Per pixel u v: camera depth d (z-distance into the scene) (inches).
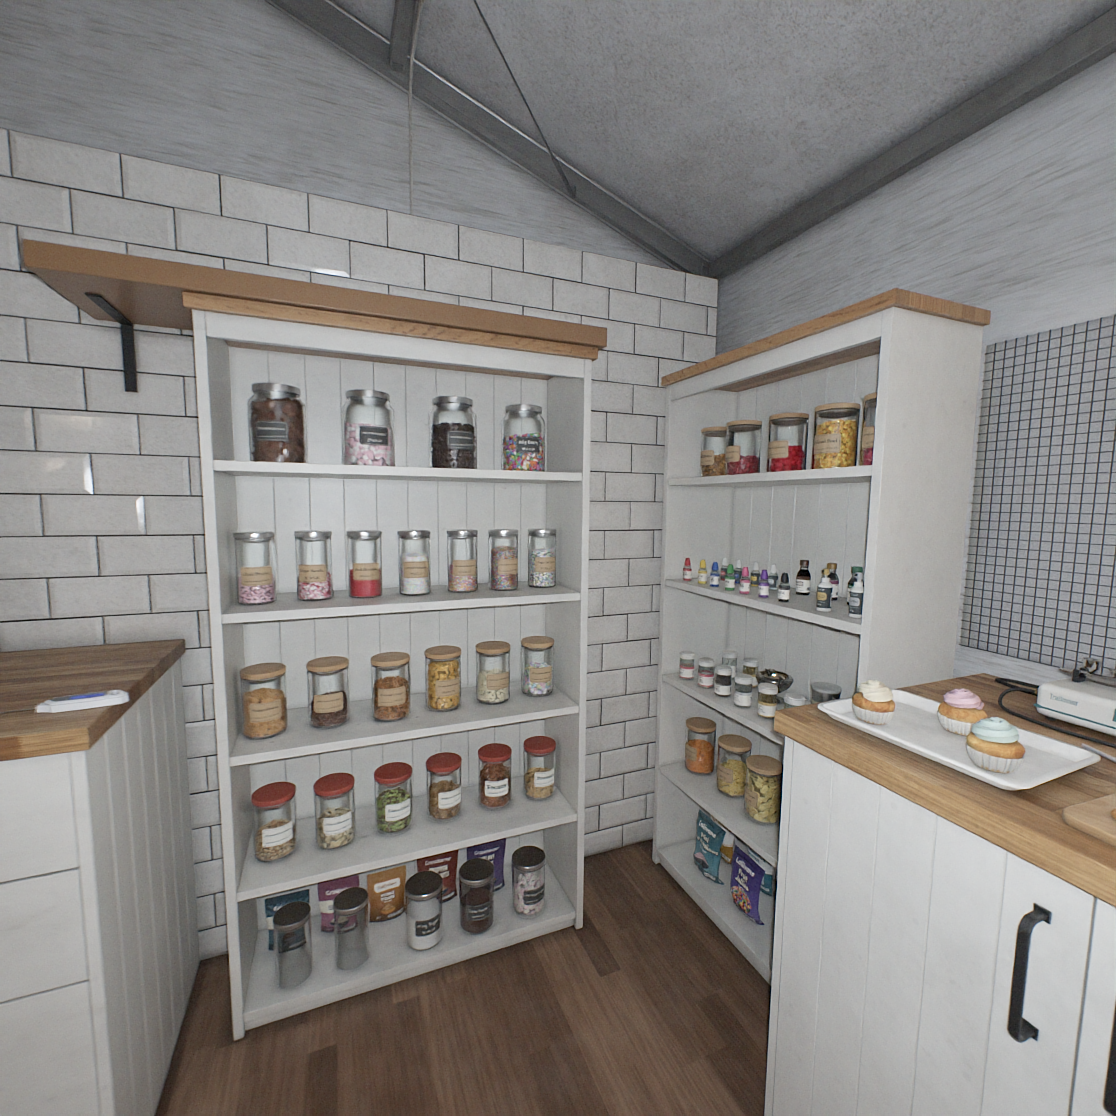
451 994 54.82
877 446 42.56
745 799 61.70
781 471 51.98
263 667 52.54
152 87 54.81
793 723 35.62
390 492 60.77
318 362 56.70
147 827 44.07
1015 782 26.21
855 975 32.50
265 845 52.62
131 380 50.87
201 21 55.78
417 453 61.49
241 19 57.05
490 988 55.54
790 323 68.46
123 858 39.12
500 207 69.41
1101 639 41.69
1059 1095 23.28
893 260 55.61
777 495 66.50
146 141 55.07
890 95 49.95
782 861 37.66
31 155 46.92
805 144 57.50
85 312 49.36
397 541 61.59
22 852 33.00
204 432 44.28
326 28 58.95
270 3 57.82
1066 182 42.53
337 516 58.88
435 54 61.40
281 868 52.18
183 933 52.79
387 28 60.13
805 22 46.15
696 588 64.79
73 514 50.46
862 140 55.08
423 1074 47.12
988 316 44.72
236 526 54.51
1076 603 43.02
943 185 50.97
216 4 56.12
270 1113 44.00
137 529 52.47
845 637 58.17
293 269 55.56
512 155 68.14
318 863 52.96
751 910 61.71
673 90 56.16
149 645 51.98
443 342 50.98
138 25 53.92
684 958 59.46
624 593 74.45
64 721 33.99
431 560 63.29
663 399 73.82
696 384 63.51
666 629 71.76
